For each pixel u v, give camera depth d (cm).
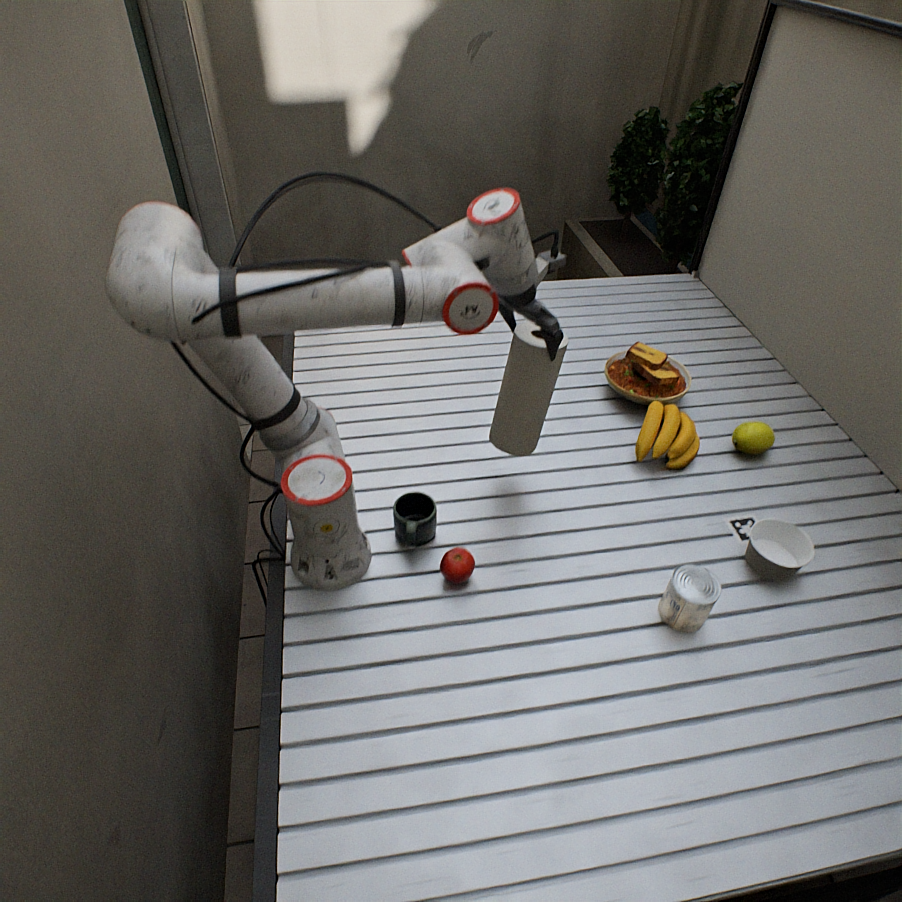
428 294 79.4
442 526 120.3
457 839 80.5
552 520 121.8
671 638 102.9
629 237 320.8
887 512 124.5
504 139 304.2
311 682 96.4
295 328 77.0
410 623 104.5
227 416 215.7
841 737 90.6
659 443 128.8
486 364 160.6
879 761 88.0
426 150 301.4
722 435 141.9
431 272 80.2
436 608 106.7
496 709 93.7
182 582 143.4
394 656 99.9
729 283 182.3
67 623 87.2
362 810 83.0
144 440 128.5
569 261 340.2
